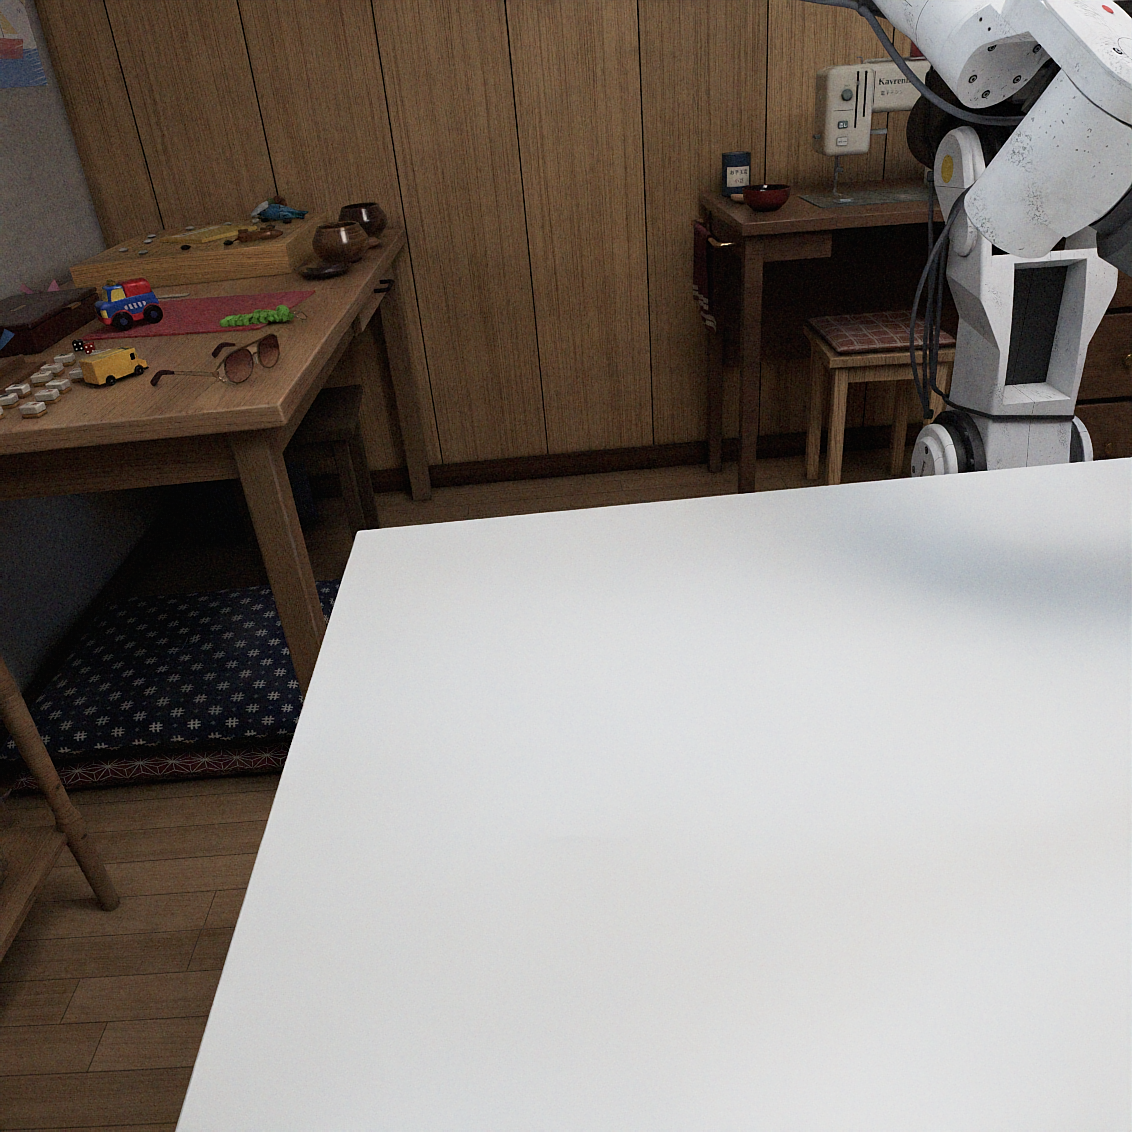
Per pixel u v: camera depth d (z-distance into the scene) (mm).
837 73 1876
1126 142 474
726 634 622
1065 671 556
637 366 2553
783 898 427
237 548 2459
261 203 2235
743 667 587
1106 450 2147
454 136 2231
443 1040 377
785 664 587
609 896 436
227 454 1213
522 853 465
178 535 2561
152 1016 1223
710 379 2497
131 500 2360
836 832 460
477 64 2151
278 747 1619
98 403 1206
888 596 646
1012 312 1005
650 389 2589
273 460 1209
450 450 2657
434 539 780
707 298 2116
